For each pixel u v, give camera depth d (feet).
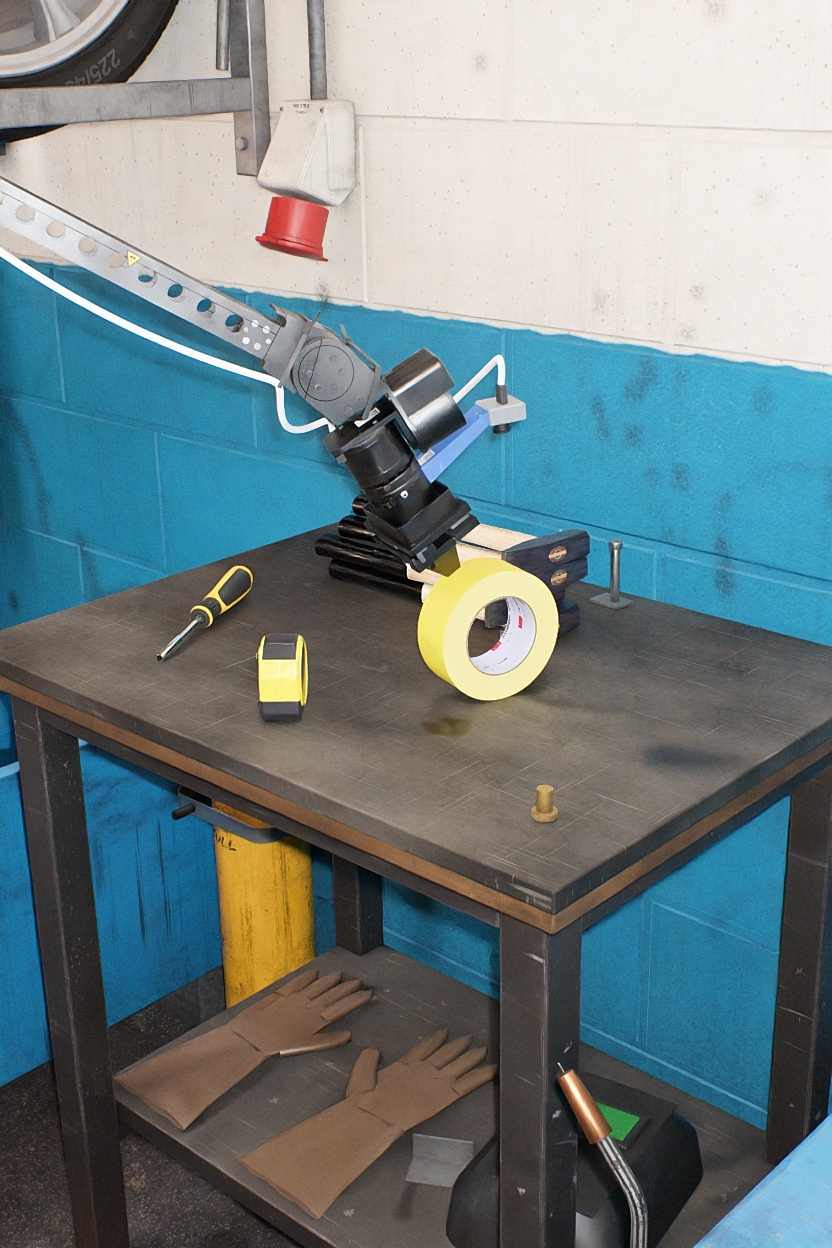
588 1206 5.325
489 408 4.737
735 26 5.159
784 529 5.555
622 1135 5.622
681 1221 5.646
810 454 5.403
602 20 5.487
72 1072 6.165
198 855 7.799
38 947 7.179
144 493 8.033
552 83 5.699
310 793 4.501
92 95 6.030
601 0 5.468
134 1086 6.338
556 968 4.229
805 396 5.355
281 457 7.264
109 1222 6.459
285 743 4.782
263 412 7.249
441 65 6.011
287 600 5.960
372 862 4.560
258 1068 6.513
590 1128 3.620
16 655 5.488
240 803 4.919
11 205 4.184
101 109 6.073
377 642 5.542
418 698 5.081
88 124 7.529
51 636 5.653
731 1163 5.925
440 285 6.315
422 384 4.572
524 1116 4.414
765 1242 3.675
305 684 5.035
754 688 5.108
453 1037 6.687
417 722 4.908
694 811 4.381
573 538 5.441
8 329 8.451
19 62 6.071
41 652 5.510
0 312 8.458
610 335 5.834
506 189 5.965
